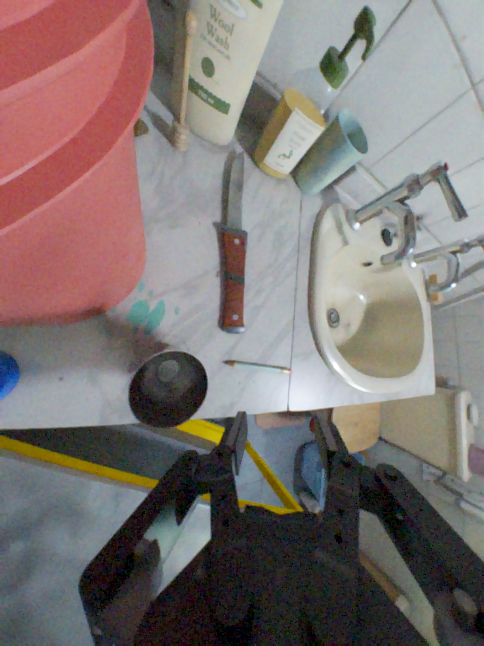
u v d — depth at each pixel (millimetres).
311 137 222
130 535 62
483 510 732
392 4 160
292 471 1218
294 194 306
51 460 270
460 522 788
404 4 158
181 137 201
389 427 1016
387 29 177
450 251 401
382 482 74
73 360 151
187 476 87
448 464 767
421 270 543
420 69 201
